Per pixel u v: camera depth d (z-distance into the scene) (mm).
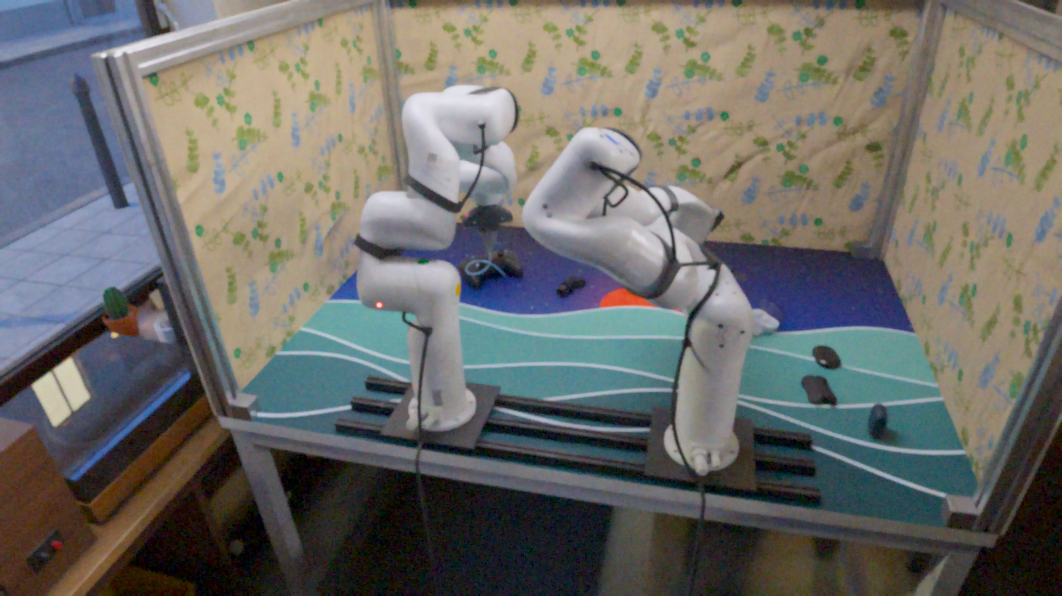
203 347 1220
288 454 2074
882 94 1587
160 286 1568
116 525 1311
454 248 1912
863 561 1606
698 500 1107
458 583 1861
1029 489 1343
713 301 976
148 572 1660
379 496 2151
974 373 1144
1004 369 1036
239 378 1373
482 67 1801
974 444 1114
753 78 1644
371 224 1097
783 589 1799
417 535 2011
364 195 1827
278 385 1392
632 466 1128
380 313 1624
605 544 1956
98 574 1232
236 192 1307
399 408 1274
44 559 1148
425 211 1079
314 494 2167
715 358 1002
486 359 1444
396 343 1510
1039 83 998
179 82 1130
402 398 1299
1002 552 1421
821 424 1225
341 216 1718
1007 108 1103
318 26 1524
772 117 1680
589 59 1721
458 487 2173
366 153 1814
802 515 1068
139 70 997
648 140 1791
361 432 1247
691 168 1800
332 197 1665
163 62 1040
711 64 1652
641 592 1813
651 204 1123
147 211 1085
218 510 1786
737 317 961
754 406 1277
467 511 2085
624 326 1533
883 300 1584
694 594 1800
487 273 1735
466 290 1703
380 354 1475
